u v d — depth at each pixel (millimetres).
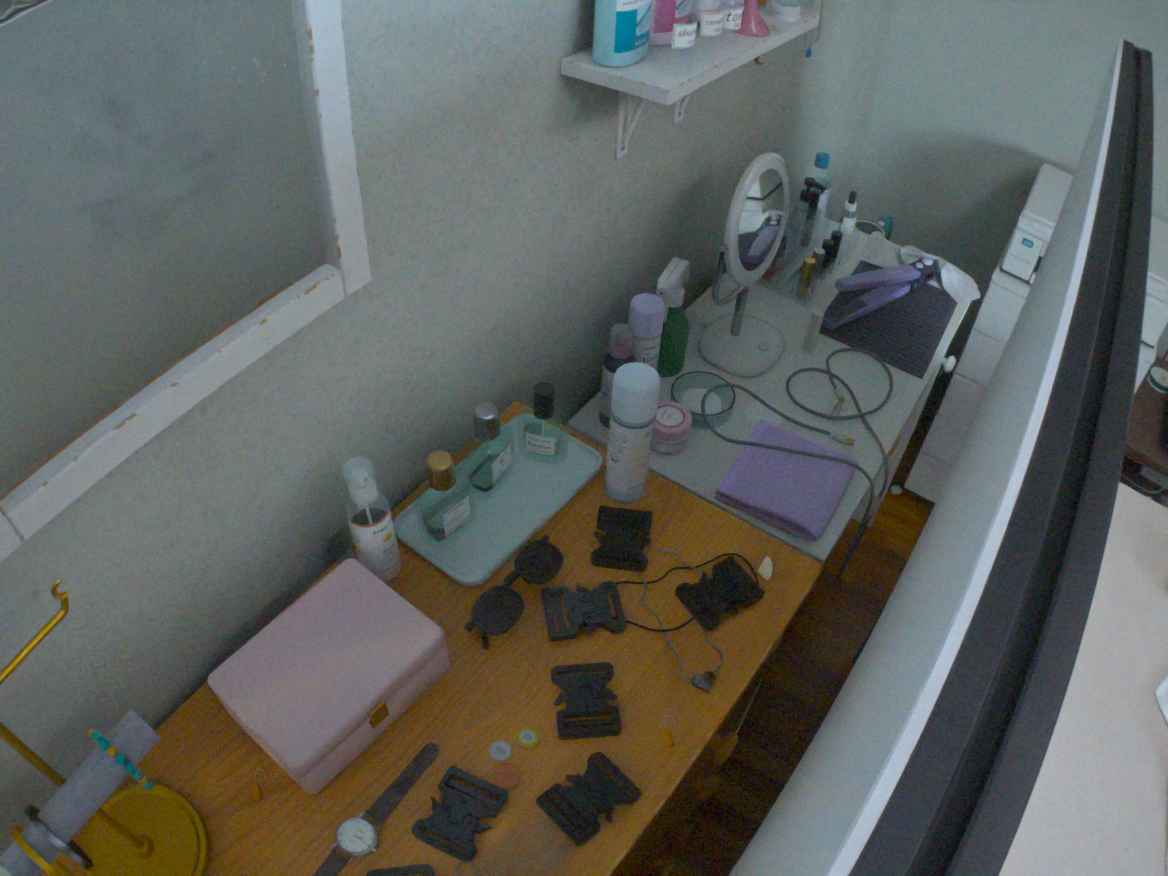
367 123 651
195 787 691
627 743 753
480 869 663
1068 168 1672
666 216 1214
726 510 1106
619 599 851
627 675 803
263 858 651
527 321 1025
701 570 890
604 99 927
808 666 1760
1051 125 1637
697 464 1155
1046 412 313
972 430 982
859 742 322
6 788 590
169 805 668
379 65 627
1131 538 1072
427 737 748
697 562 897
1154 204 1575
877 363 1318
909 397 1266
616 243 1123
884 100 1868
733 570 885
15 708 576
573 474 970
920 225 2020
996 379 922
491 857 671
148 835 644
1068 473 301
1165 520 1096
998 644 238
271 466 751
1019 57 1586
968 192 1879
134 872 617
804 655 1780
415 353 864
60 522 559
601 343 1231
